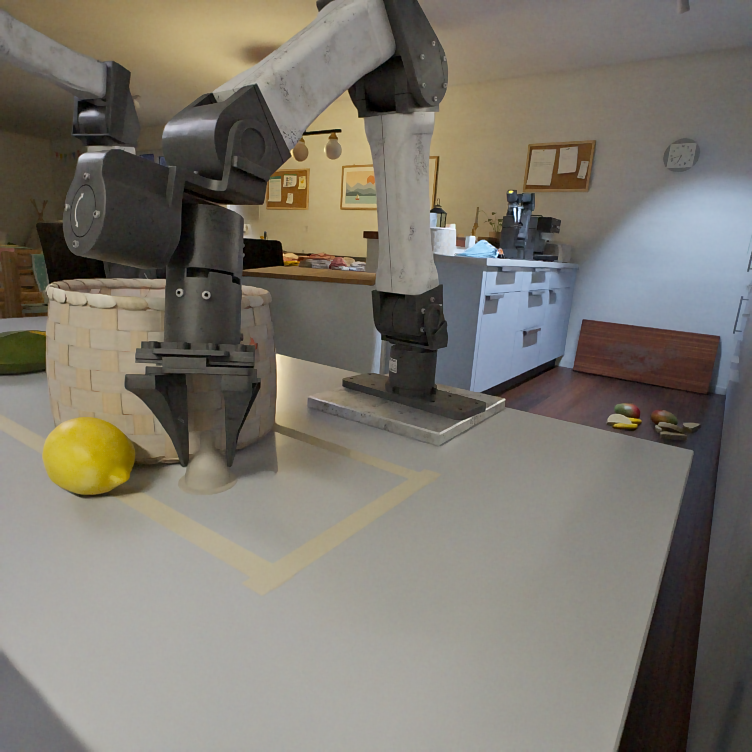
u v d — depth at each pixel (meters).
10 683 0.239
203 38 4.051
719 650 0.737
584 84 4.173
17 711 0.225
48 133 8.557
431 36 0.509
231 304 0.390
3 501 0.396
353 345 2.303
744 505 0.839
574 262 4.429
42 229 2.076
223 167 0.366
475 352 2.942
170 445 0.465
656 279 4.095
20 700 0.231
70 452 0.386
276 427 0.593
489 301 2.971
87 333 0.439
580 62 4.031
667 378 4.048
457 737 0.227
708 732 0.660
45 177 9.217
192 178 0.357
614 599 0.328
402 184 0.562
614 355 4.261
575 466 0.537
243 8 3.482
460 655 0.273
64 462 0.385
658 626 1.348
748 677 0.478
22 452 0.484
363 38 0.461
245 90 0.372
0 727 0.218
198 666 0.255
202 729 0.223
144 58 4.601
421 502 0.438
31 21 3.940
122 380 0.443
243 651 0.266
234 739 0.219
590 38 3.591
